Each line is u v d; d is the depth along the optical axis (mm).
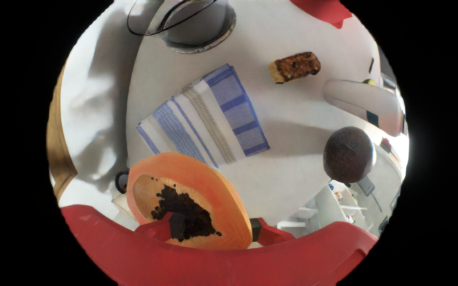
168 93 191
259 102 187
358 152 105
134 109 209
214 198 81
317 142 207
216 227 72
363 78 115
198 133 210
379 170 612
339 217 396
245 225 66
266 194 287
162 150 231
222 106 178
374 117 56
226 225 70
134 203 122
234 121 188
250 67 162
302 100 175
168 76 176
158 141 222
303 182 261
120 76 190
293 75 124
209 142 216
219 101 174
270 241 64
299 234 600
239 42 143
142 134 207
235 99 171
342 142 136
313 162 231
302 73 119
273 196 290
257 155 234
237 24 127
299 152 222
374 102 50
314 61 107
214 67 167
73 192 82
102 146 212
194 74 173
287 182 263
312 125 193
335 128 187
